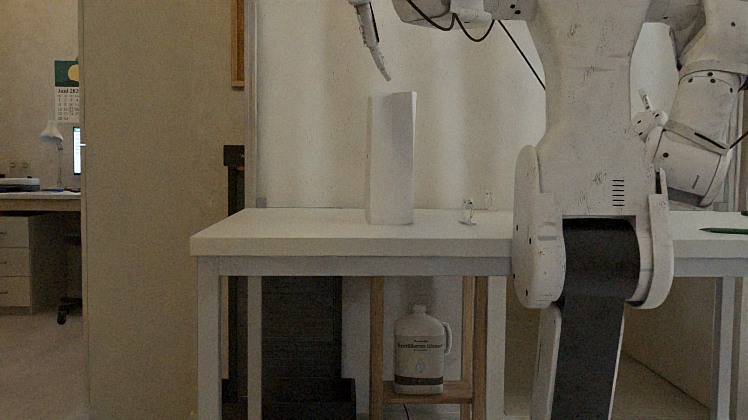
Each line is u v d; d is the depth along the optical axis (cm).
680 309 293.3
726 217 177.5
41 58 469.3
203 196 239.9
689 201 117.5
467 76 199.0
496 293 244.8
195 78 237.2
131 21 241.6
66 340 363.8
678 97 110.5
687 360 287.1
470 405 241.3
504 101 197.6
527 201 110.2
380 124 146.5
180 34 242.5
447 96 198.1
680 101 109.7
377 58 138.0
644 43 199.2
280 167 196.7
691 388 283.6
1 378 300.1
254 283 192.3
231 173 231.8
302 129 196.7
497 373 246.7
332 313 236.9
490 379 246.7
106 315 248.0
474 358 218.5
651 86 200.8
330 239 121.6
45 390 285.1
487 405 246.9
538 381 122.3
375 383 216.9
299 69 195.8
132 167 244.9
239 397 237.6
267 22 193.9
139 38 242.1
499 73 197.0
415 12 105.5
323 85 197.4
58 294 459.1
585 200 109.1
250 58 190.5
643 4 111.1
